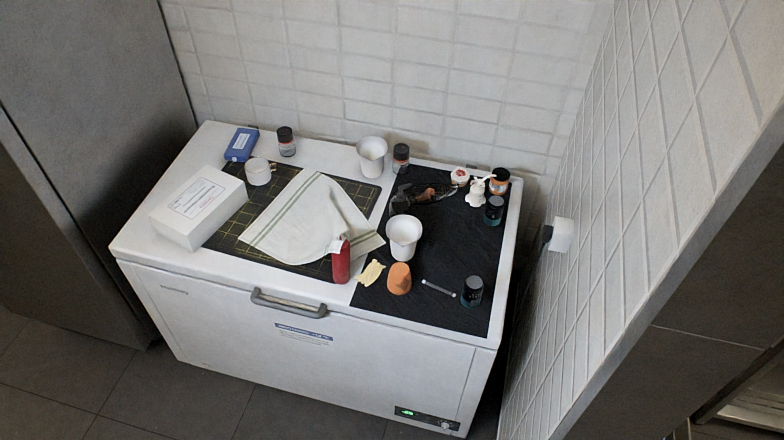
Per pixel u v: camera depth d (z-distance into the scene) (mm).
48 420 2225
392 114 2037
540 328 1649
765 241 564
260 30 1913
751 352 708
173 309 1966
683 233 673
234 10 1878
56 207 1639
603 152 1261
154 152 2071
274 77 2055
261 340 1958
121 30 1752
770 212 535
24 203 1611
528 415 1528
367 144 1943
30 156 1503
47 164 1567
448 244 1758
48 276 1977
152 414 2250
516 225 1818
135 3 1789
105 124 1773
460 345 1603
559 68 1716
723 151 603
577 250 1331
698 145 682
